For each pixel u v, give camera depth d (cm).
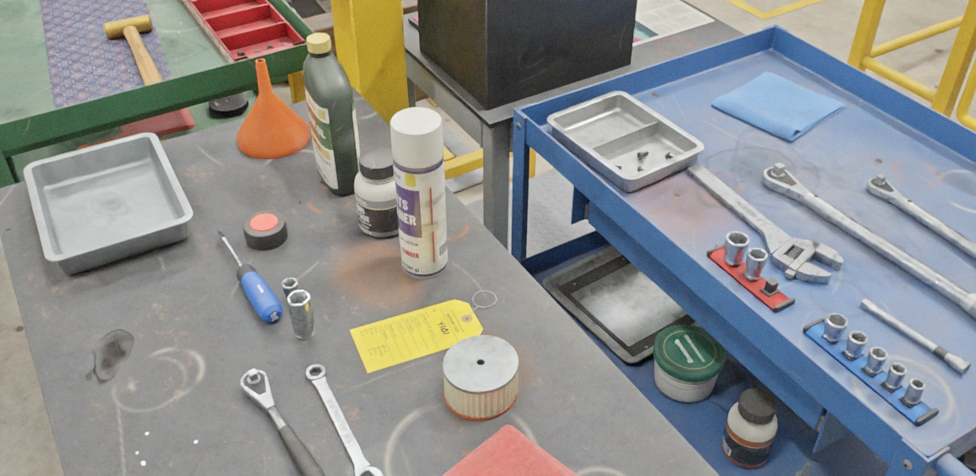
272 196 138.7
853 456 143.3
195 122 220.3
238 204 137.2
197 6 188.2
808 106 159.2
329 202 137.5
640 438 102.9
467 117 169.2
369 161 125.1
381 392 108.3
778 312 120.1
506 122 160.3
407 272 124.4
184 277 124.4
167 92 159.9
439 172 114.5
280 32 180.2
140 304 120.2
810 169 145.6
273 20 187.0
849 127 155.2
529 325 117.0
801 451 144.0
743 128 155.0
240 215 135.1
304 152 148.0
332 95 127.8
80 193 138.8
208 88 163.6
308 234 131.5
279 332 116.1
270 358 112.6
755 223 132.9
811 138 152.6
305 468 97.7
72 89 165.6
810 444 145.1
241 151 148.3
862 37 309.0
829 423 113.2
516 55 158.2
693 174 143.2
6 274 253.1
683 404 151.5
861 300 121.9
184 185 141.0
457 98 166.7
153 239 127.2
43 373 110.8
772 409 135.5
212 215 135.1
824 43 358.3
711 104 160.4
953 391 109.5
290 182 141.5
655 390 153.9
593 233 179.7
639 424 104.5
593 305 169.5
